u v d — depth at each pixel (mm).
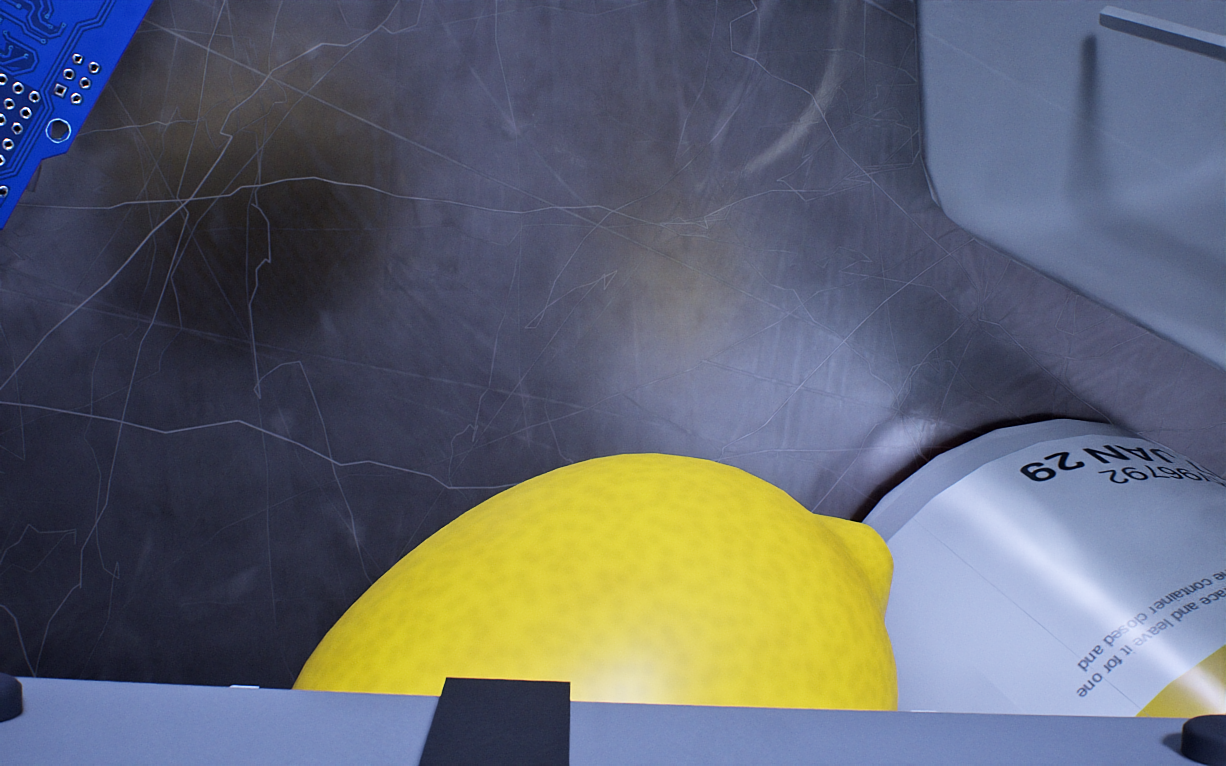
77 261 278
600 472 191
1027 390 341
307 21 279
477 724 102
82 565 293
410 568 187
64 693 109
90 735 101
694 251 311
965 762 103
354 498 305
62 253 277
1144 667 266
